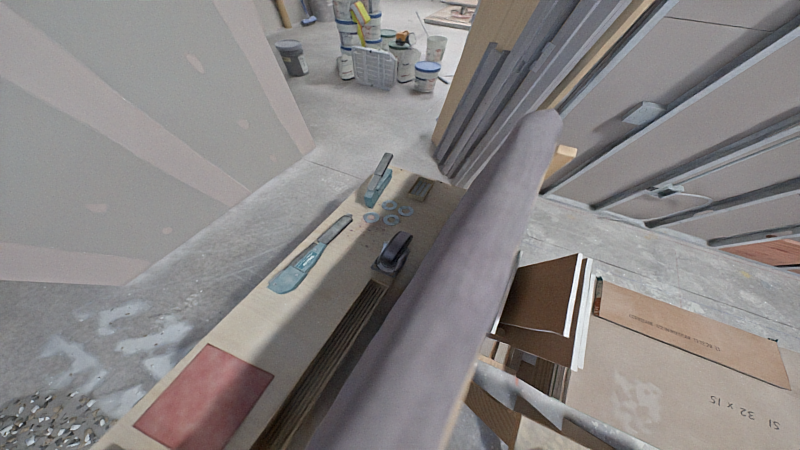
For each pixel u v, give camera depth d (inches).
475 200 11.41
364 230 25.24
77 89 30.63
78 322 46.60
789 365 30.46
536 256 58.76
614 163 53.77
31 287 50.28
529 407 36.10
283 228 61.18
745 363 29.61
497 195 10.45
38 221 34.37
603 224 65.42
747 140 39.86
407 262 23.18
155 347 44.48
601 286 35.14
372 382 6.75
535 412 33.88
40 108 29.07
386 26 159.61
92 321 46.79
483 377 43.42
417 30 156.85
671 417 26.48
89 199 37.83
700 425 26.14
